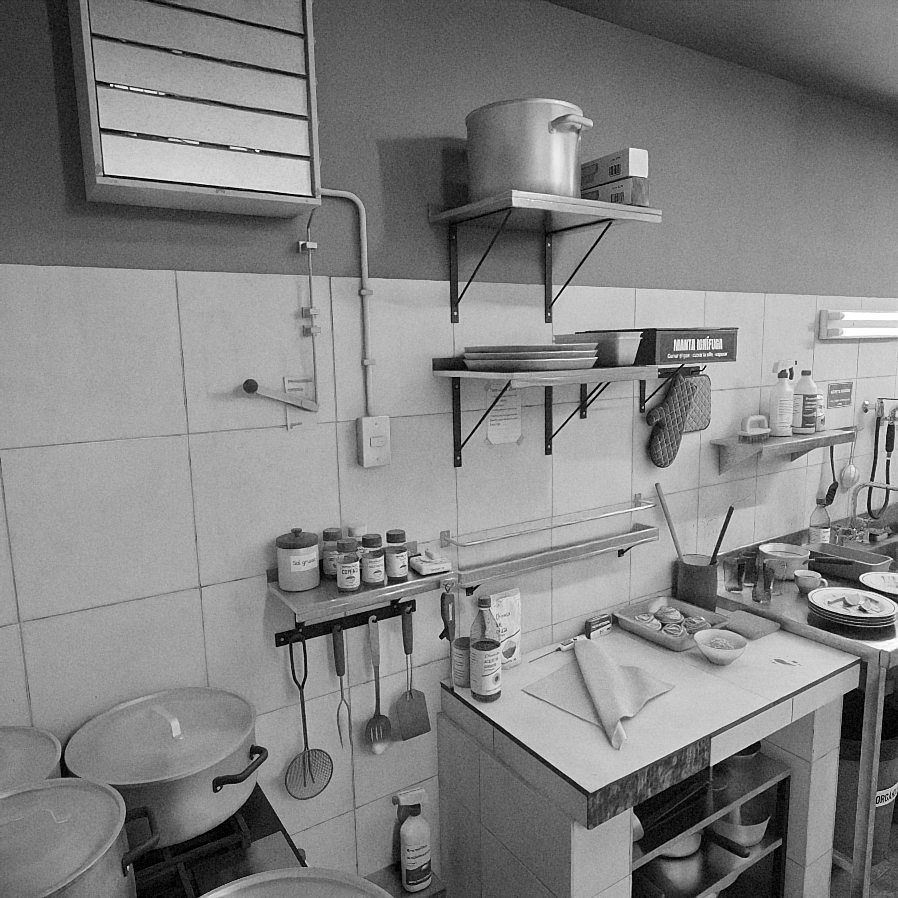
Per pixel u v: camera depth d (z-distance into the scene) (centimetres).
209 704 136.7
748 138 229.4
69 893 80.6
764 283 243.2
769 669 187.2
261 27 127.2
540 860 151.7
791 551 256.0
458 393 176.9
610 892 150.8
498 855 166.0
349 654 168.8
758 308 242.1
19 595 129.0
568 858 143.3
